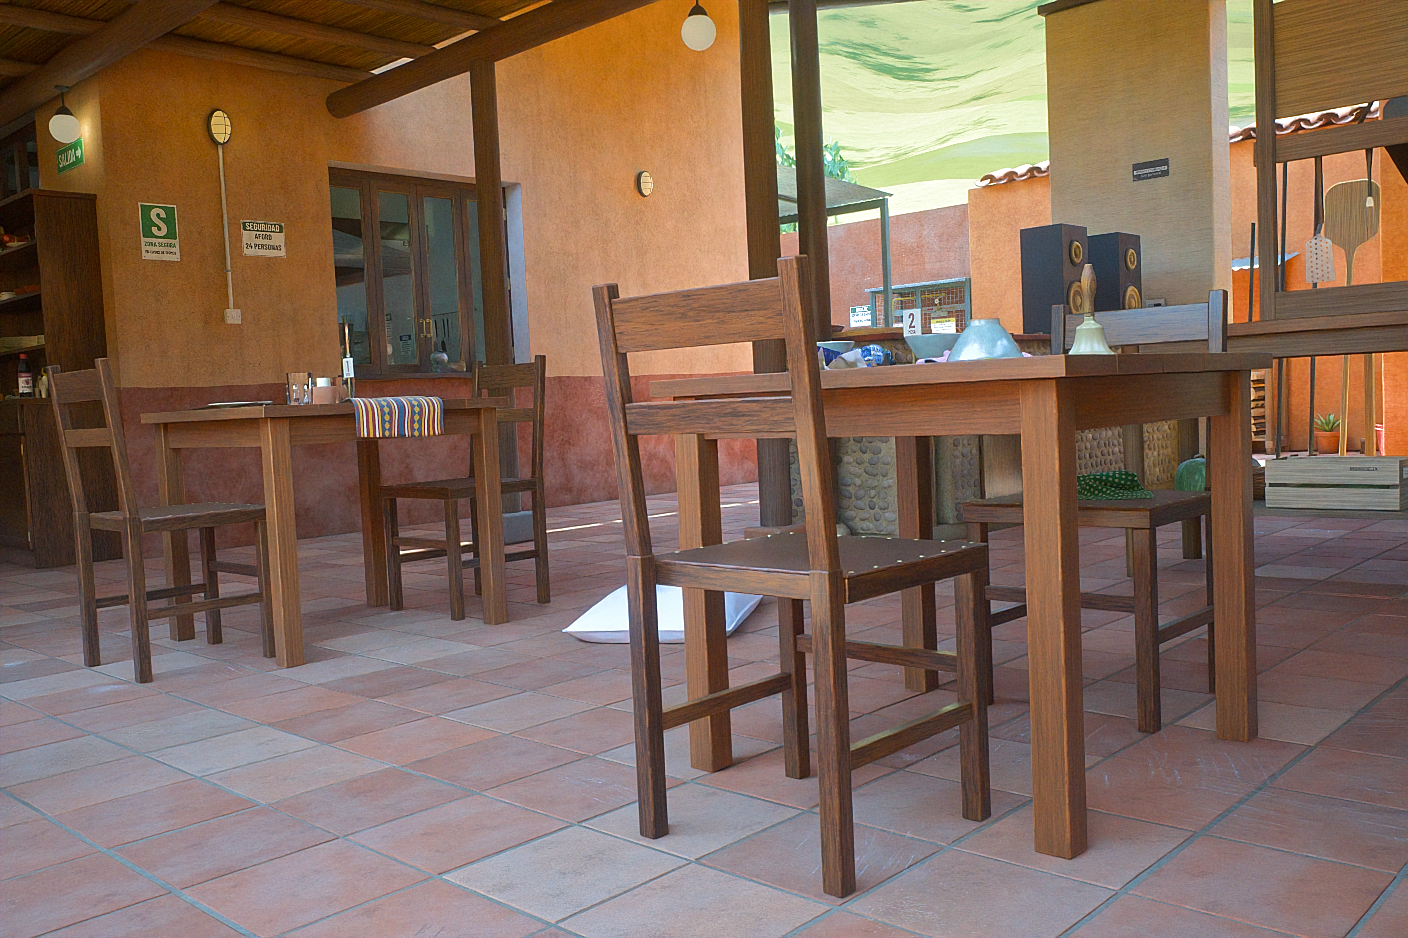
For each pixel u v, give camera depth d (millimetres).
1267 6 3866
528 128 8320
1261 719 2480
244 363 6858
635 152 9054
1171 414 2098
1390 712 2490
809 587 1741
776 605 4101
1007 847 1860
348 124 7323
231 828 2114
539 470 4342
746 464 9987
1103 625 3517
